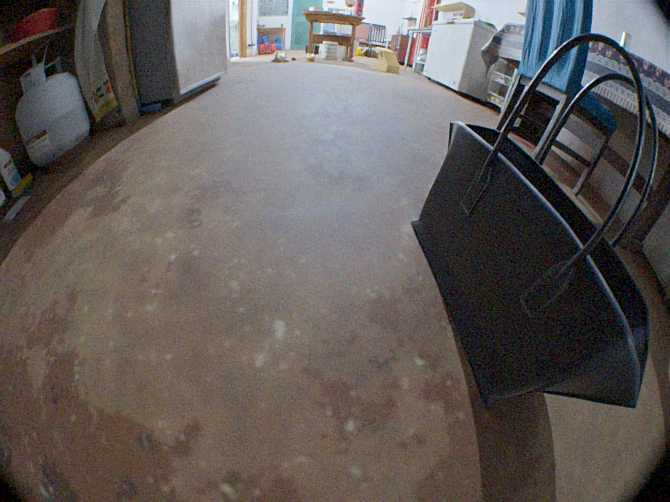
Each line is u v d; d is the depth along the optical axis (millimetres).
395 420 203
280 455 170
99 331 218
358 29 5154
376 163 587
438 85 2464
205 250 345
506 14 1441
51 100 367
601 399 84
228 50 2599
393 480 153
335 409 211
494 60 1231
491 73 1785
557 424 158
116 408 159
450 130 373
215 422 184
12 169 344
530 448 147
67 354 175
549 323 152
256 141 630
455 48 1864
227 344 250
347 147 639
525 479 116
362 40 5193
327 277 333
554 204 219
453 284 310
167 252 333
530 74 671
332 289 320
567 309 134
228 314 278
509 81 1548
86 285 260
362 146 655
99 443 117
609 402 72
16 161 387
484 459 155
